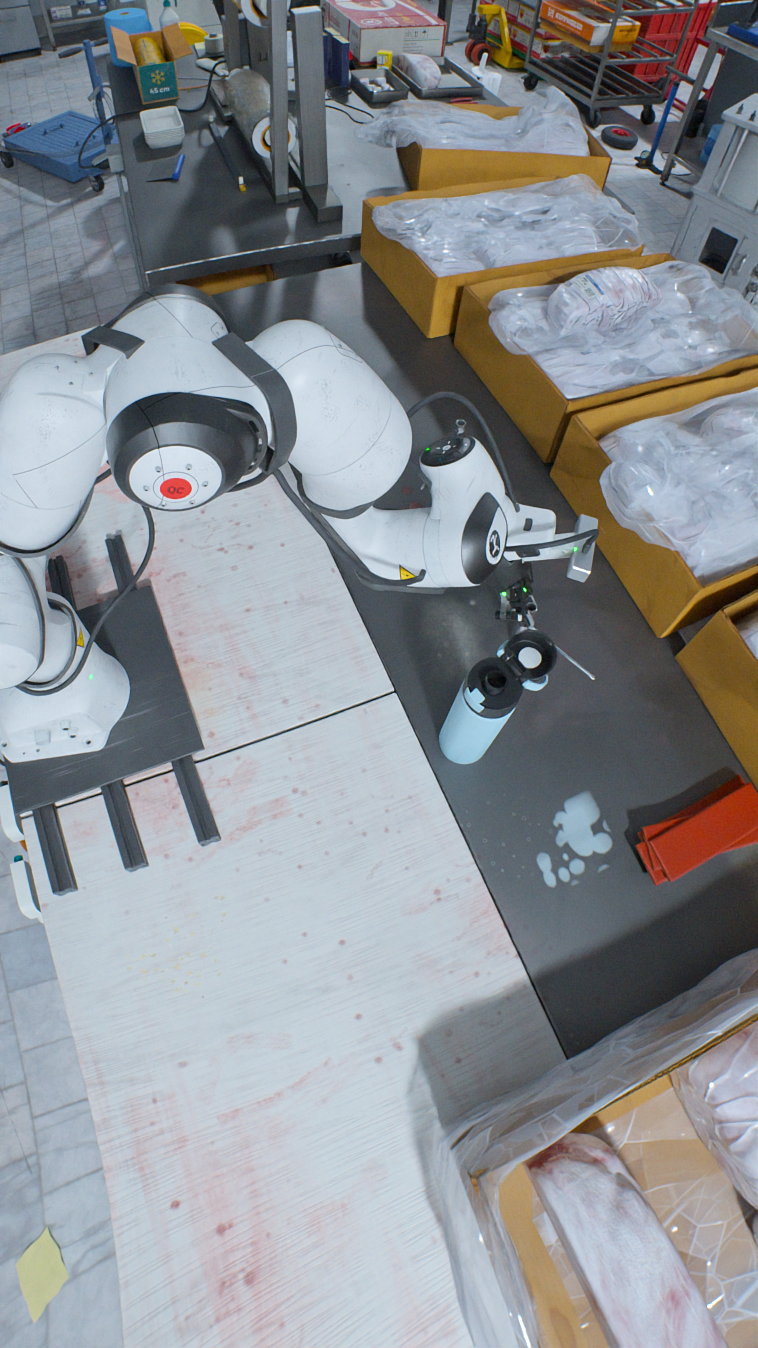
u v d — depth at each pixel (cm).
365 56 248.5
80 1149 129.1
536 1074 74.2
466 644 107.8
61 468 52.6
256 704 102.1
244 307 153.6
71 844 89.8
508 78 469.0
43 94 452.8
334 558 116.6
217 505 122.1
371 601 111.9
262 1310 61.9
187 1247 64.3
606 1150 65.0
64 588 108.9
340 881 88.3
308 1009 79.0
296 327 52.4
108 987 79.5
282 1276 63.2
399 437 59.2
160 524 119.7
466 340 140.2
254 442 51.0
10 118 427.7
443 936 84.2
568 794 94.7
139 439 45.9
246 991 80.1
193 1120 71.1
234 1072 74.4
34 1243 120.4
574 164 175.0
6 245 324.1
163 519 120.3
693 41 418.1
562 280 141.2
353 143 205.6
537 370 119.4
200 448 46.9
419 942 83.8
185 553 116.5
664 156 399.6
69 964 80.8
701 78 316.0
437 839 91.5
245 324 150.0
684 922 84.0
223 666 105.4
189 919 85.0
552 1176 62.7
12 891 160.5
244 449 49.7
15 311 290.5
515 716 101.3
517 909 86.0
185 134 211.2
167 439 45.9
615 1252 58.2
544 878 88.2
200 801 91.0
